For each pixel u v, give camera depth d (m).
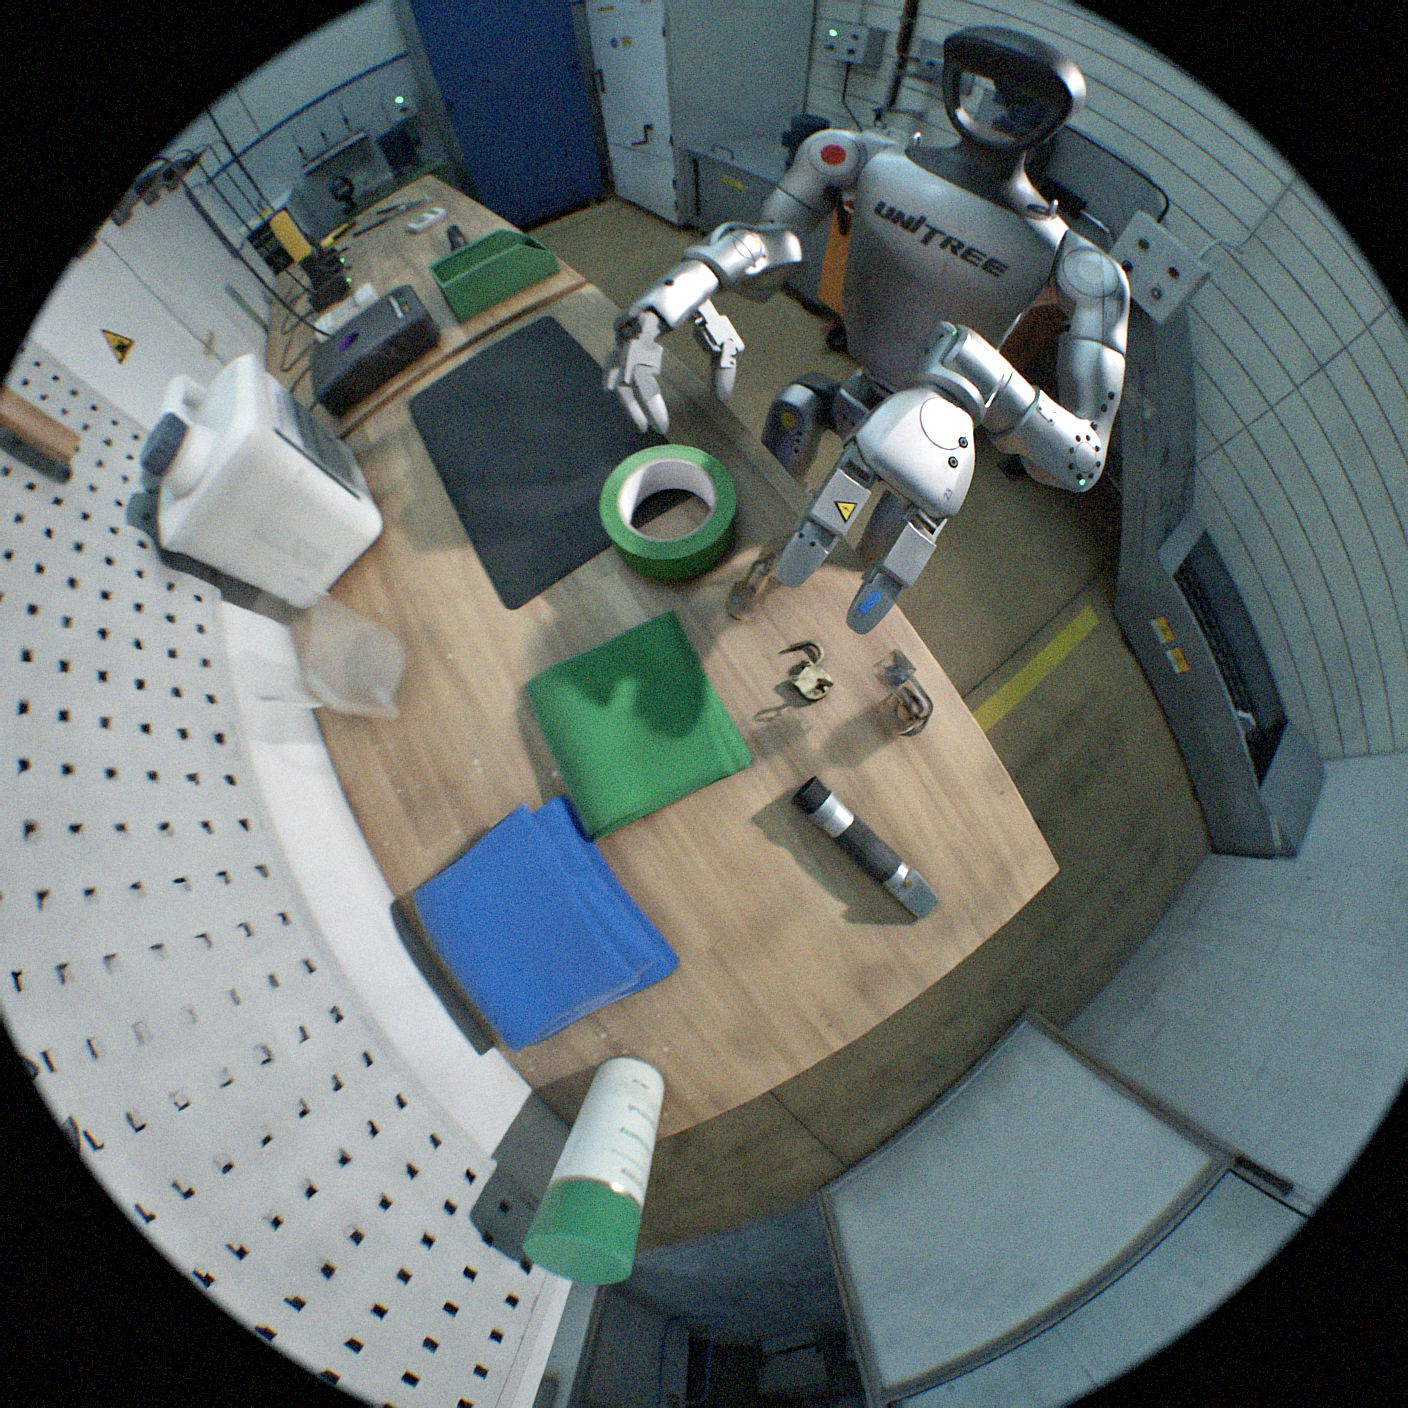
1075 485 0.314
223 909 0.170
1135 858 1.204
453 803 0.380
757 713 0.390
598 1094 0.289
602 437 0.426
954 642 1.302
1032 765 1.252
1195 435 0.860
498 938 0.324
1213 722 1.030
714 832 0.377
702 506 0.416
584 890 0.341
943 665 1.293
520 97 0.753
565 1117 0.337
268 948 0.190
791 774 0.384
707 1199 1.047
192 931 0.137
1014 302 0.282
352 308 0.458
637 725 0.380
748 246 0.274
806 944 0.364
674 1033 0.353
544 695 0.373
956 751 0.386
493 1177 0.207
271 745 0.310
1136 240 0.390
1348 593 0.537
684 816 0.379
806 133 0.800
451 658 0.397
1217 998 0.687
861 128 0.936
